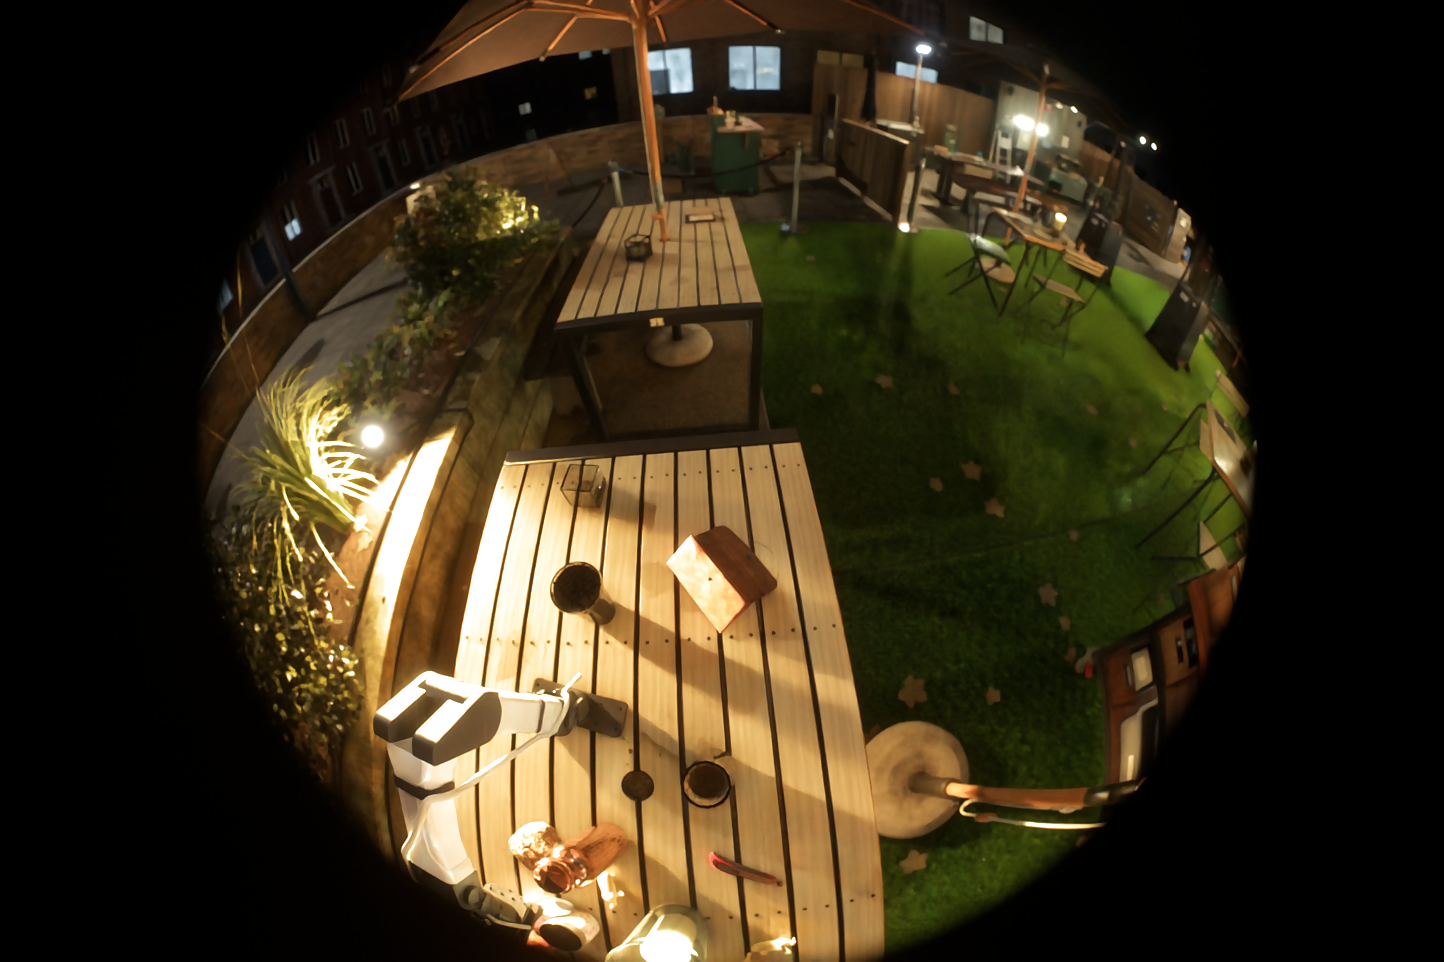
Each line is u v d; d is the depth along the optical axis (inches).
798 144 122.83
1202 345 116.44
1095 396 87.20
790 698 25.88
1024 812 33.33
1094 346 103.11
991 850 30.65
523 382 73.69
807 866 17.85
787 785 21.91
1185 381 94.29
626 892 16.52
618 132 240.05
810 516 35.45
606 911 15.18
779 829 19.87
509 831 18.75
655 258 71.24
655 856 18.65
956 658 51.57
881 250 140.27
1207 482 37.69
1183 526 58.25
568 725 20.75
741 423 80.35
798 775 22.32
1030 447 76.32
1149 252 220.41
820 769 22.47
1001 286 125.05
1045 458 74.34
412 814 8.31
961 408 84.66
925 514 67.46
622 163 260.39
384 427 48.12
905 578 60.68
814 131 242.25
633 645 28.71
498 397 63.45
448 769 10.37
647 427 83.34
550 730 18.61
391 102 40.94
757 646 28.46
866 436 80.18
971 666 50.43
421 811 8.15
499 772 21.80
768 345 100.06
